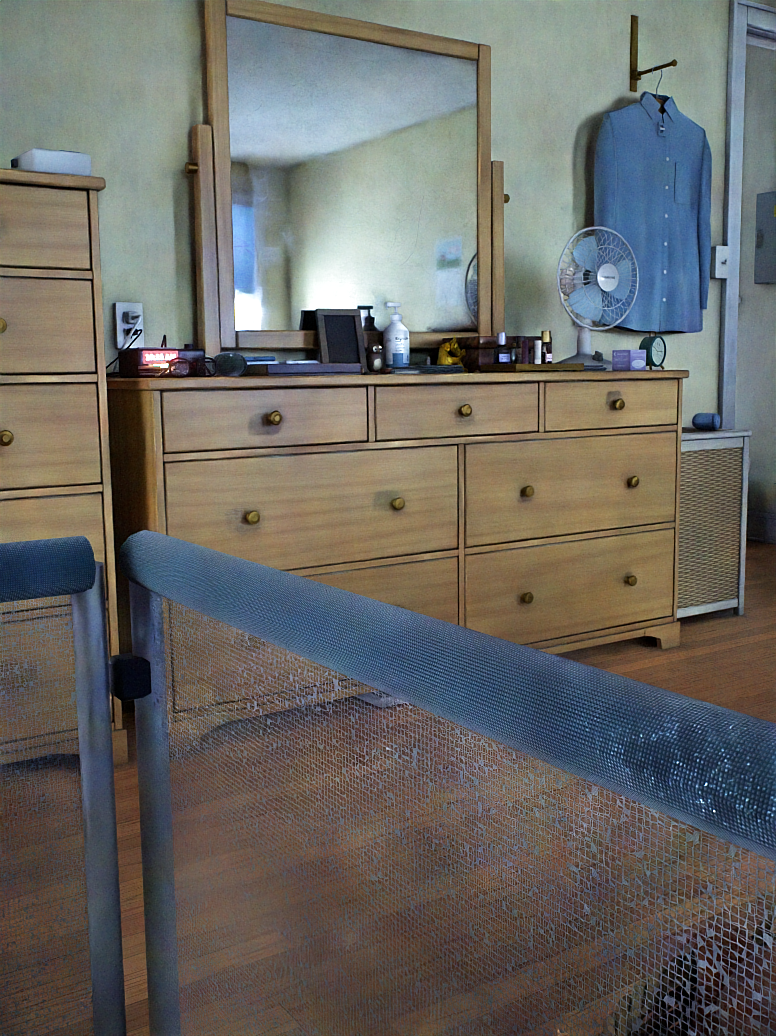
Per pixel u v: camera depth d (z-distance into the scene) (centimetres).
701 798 33.4
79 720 75.6
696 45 374.4
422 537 267.7
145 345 276.7
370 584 260.6
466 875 178.8
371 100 297.4
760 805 31.6
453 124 313.2
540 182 342.6
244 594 59.8
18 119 253.9
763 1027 88.0
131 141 269.2
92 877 76.9
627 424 302.9
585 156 351.8
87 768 75.8
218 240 276.1
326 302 296.2
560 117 344.3
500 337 286.8
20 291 210.4
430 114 308.4
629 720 36.3
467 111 315.4
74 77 260.0
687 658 309.8
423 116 307.2
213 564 64.7
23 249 209.9
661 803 35.2
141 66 268.6
